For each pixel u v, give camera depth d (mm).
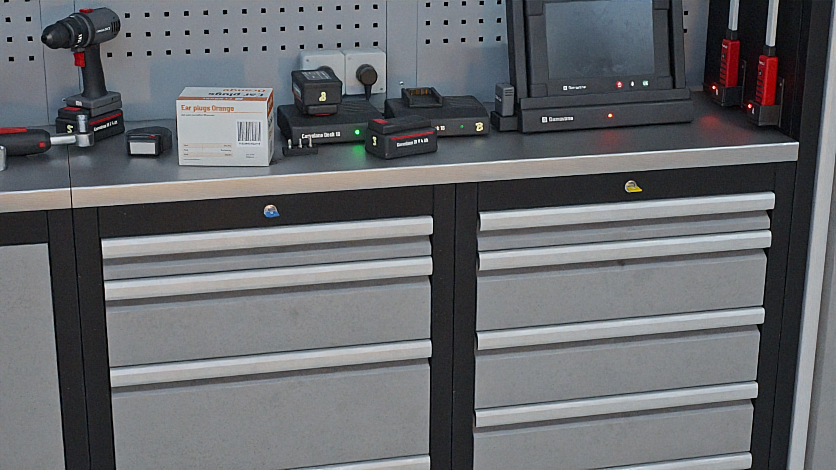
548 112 2829
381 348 2707
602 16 2875
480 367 2781
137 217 2526
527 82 2873
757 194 2802
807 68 2750
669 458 2950
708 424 2947
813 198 2845
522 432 2849
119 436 2645
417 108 2818
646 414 2915
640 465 2937
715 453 2974
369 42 2973
